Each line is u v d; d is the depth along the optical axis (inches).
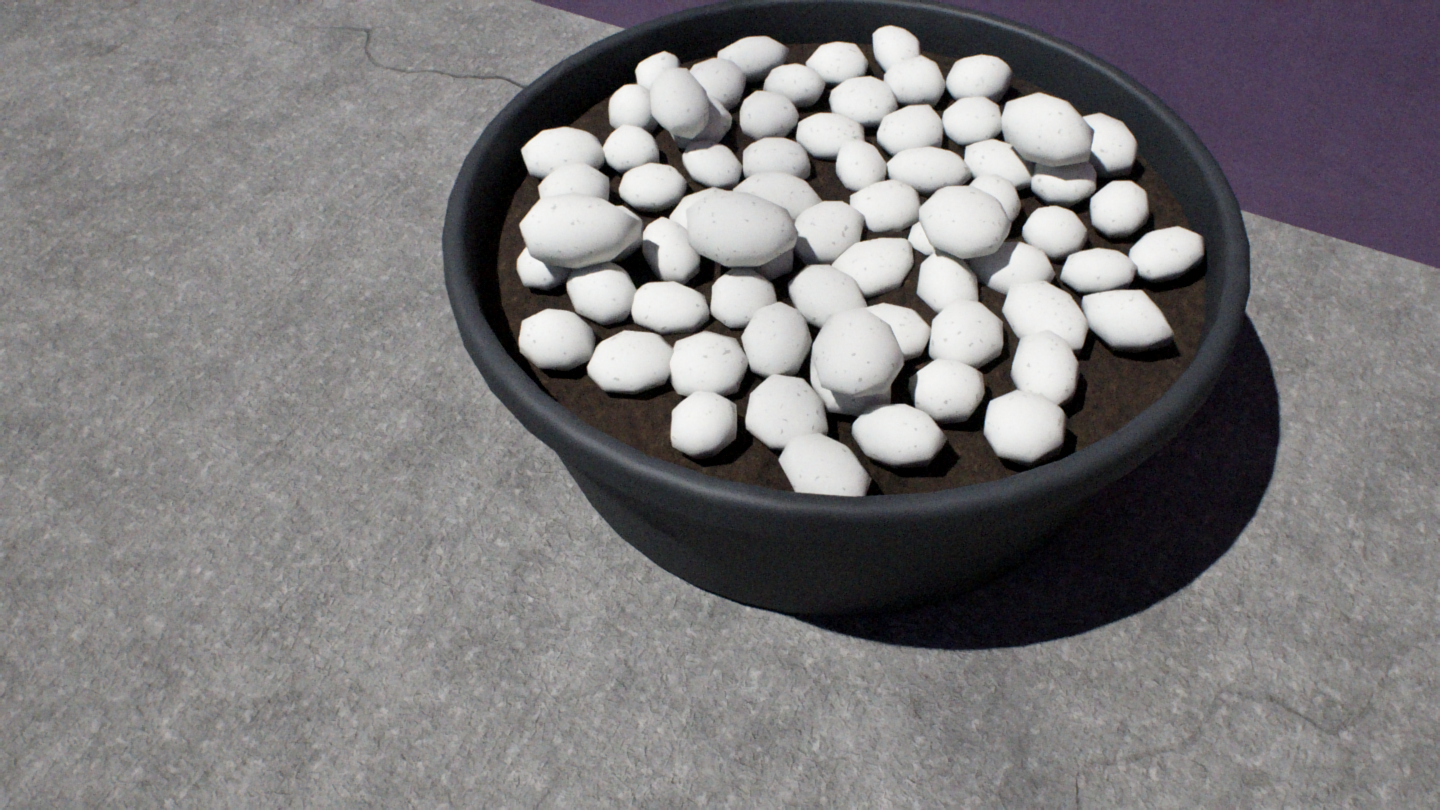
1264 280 32.32
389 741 23.84
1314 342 30.78
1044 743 23.68
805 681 24.61
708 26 30.60
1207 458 28.33
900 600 24.71
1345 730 23.79
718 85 28.50
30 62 39.79
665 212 26.92
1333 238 33.40
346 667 24.93
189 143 36.79
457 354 30.80
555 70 28.69
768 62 29.71
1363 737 23.69
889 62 29.60
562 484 28.01
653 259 24.84
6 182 35.62
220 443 28.93
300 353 30.88
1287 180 32.96
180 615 25.79
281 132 37.11
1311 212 33.24
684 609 25.76
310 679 24.76
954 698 24.33
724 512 20.54
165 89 38.69
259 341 31.18
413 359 30.70
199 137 36.98
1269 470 28.08
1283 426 28.95
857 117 28.18
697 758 23.54
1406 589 25.92
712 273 25.51
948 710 24.16
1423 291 31.98
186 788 23.24
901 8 30.62
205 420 29.42
